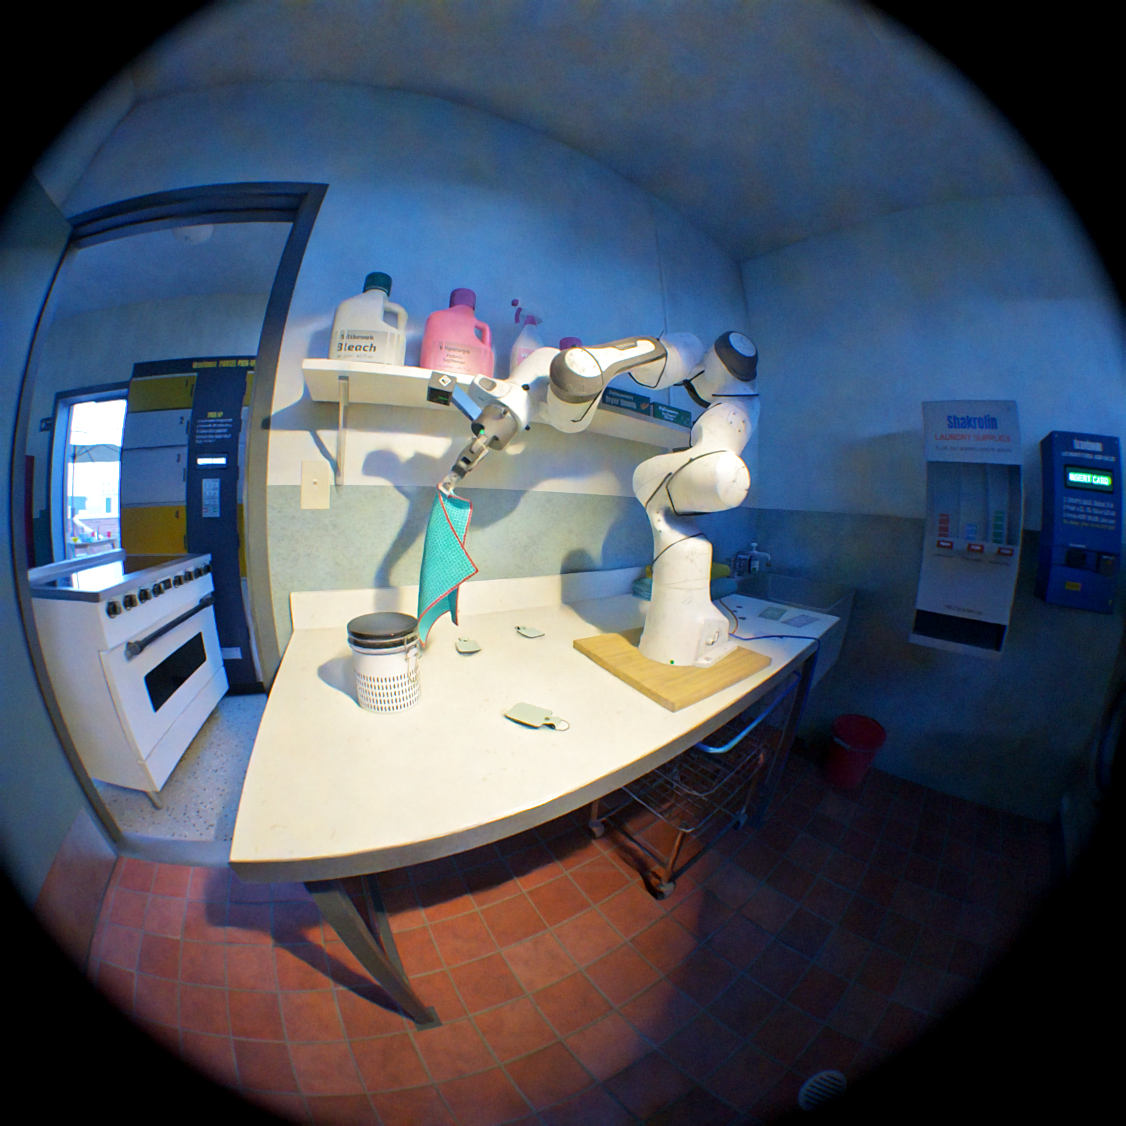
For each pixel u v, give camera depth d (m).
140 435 1.135
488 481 0.941
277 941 0.390
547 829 1.044
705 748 0.600
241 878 0.149
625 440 1.174
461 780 0.327
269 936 0.393
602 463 1.131
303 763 0.304
